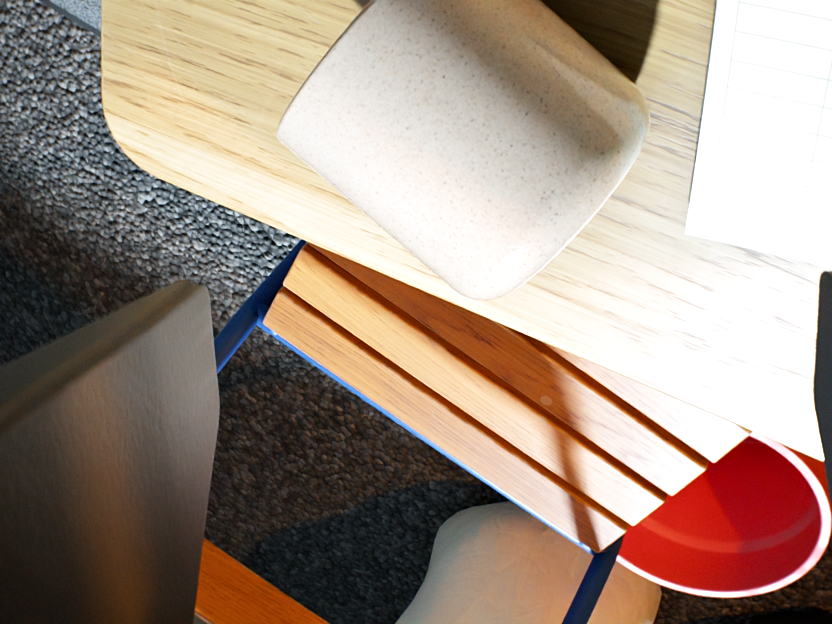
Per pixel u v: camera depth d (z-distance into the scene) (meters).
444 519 1.694
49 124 1.515
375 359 0.847
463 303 0.383
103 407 0.061
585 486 0.836
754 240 0.307
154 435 0.069
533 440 0.828
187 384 0.076
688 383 0.362
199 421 0.079
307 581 2.002
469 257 0.265
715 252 0.325
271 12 0.339
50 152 1.553
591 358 0.373
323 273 0.811
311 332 0.858
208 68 0.365
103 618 0.059
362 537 1.825
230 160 0.388
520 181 0.250
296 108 0.258
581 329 0.367
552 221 0.252
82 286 1.725
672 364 0.360
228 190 0.398
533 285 0.364
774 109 0.279
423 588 1.459
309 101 0.255
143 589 0.065
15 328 1.902
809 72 0.268
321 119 0.257
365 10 0.243
